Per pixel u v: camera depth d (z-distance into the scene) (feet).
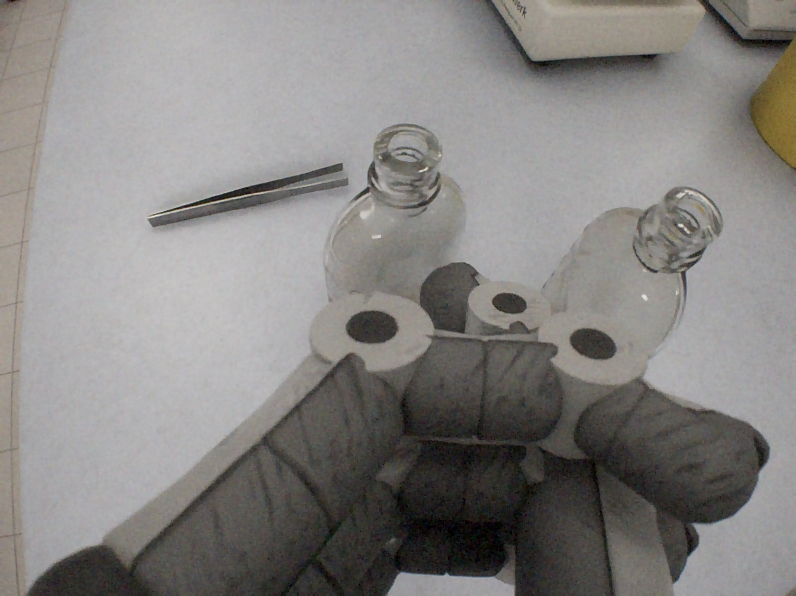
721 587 0.681
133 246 0.875
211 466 0.218
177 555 0.171
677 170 1.070
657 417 0.249
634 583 0.247
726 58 1.311
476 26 1.247
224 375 0.783
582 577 0.255
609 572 0.253
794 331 0.903
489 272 0.907
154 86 1.067
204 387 0.771
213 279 0.858
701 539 0.715
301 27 1.193
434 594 0.662
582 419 0.275
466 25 1.246
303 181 0.969
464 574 0.398
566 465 0.321
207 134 1.009
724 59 1.307
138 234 0.888
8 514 3.078
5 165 4.460
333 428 0.234
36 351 0.770
